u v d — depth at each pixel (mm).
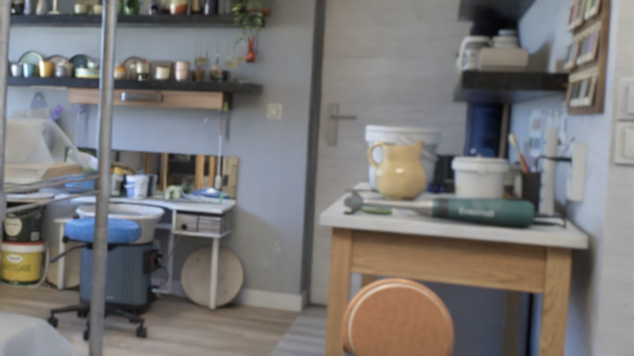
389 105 4810
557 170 2451
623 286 1719
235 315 4690
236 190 4978
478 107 4150
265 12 4810
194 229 4777
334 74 4918
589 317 1832
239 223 4976
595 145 1879
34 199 5026
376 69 4831
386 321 859
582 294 1932
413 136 2702
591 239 1862
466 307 2900
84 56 5310
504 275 1879
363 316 863
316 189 4970
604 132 1785
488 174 2230
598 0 1819
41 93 5425
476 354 2892
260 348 4055
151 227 4604
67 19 5073
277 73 4875
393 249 1964
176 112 5103
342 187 4915
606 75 1800
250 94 4935
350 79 4885
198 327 4399
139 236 4197
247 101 4943
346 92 4895
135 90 4939
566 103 2161
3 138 1209
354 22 4870
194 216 4777
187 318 4578
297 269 4857
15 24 5294
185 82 4812
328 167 4942
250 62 4877
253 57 4873
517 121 3809
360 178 4877
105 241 1609
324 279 4964
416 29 4748
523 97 2908
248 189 4952
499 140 4148
